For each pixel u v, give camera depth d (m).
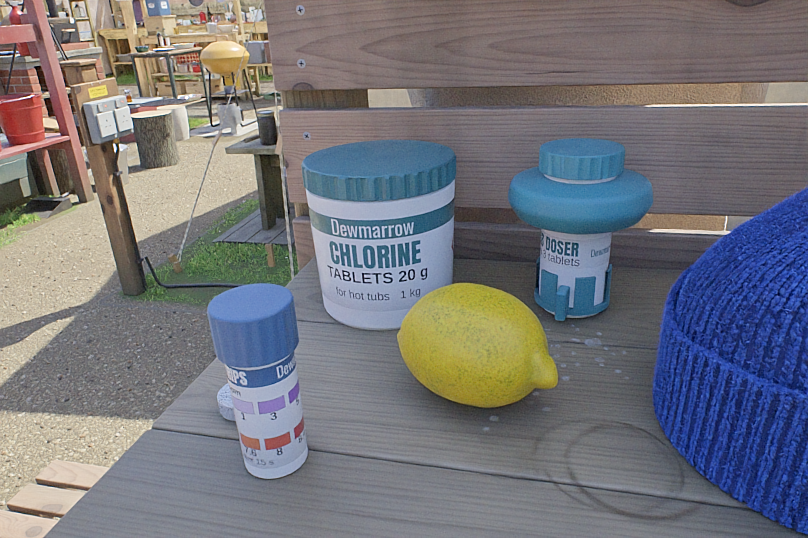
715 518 0.290
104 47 10.888
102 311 2.522
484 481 0.319
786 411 0.266
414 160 0.449
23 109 3.544
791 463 0.271
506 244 0.582
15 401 1.957
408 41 0.528
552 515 0.297
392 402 0.386
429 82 0.537
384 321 0.465
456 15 0.510
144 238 3.315
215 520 0.304
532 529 0.289
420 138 0.561
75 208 3.897
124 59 10.794
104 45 10.886
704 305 0.308
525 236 0.574
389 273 0.447
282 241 3.137
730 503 0.299
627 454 0.333
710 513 0.293
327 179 0.429
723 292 0.298
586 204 0.410
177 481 0.330
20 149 3.491
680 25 0.474
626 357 0.420
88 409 1.896
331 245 0.452
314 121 0.579
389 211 0.427
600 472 0.321
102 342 2.283
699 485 0.310
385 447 0.347
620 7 0.479
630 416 0.362
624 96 0.596
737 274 0.294
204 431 0.369
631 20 0.481
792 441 0.267
